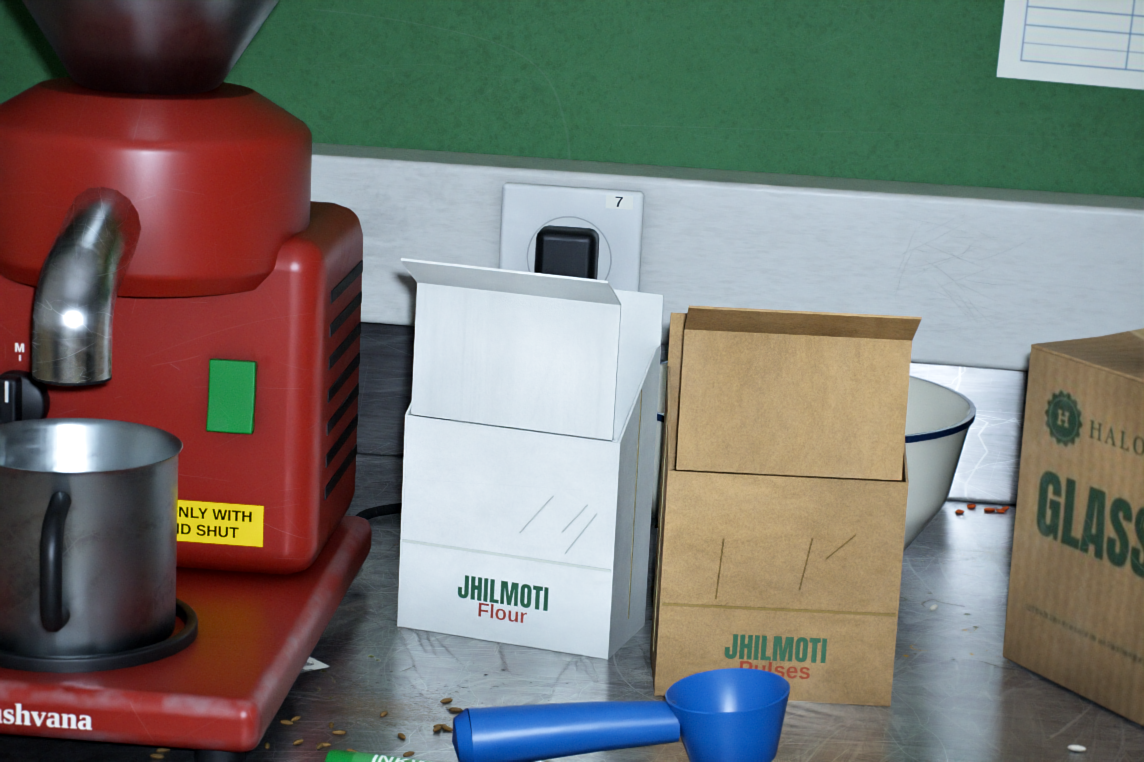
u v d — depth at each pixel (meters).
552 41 1.547
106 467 1.155
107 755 1.074
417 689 1.174
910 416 1.430
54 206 1.137
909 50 1.523
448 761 1.087
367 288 1.529
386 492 1.509
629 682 1.199
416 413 1.236
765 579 1.171
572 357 1.205
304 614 1.168
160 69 1.157
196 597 1.181
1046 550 1.228
